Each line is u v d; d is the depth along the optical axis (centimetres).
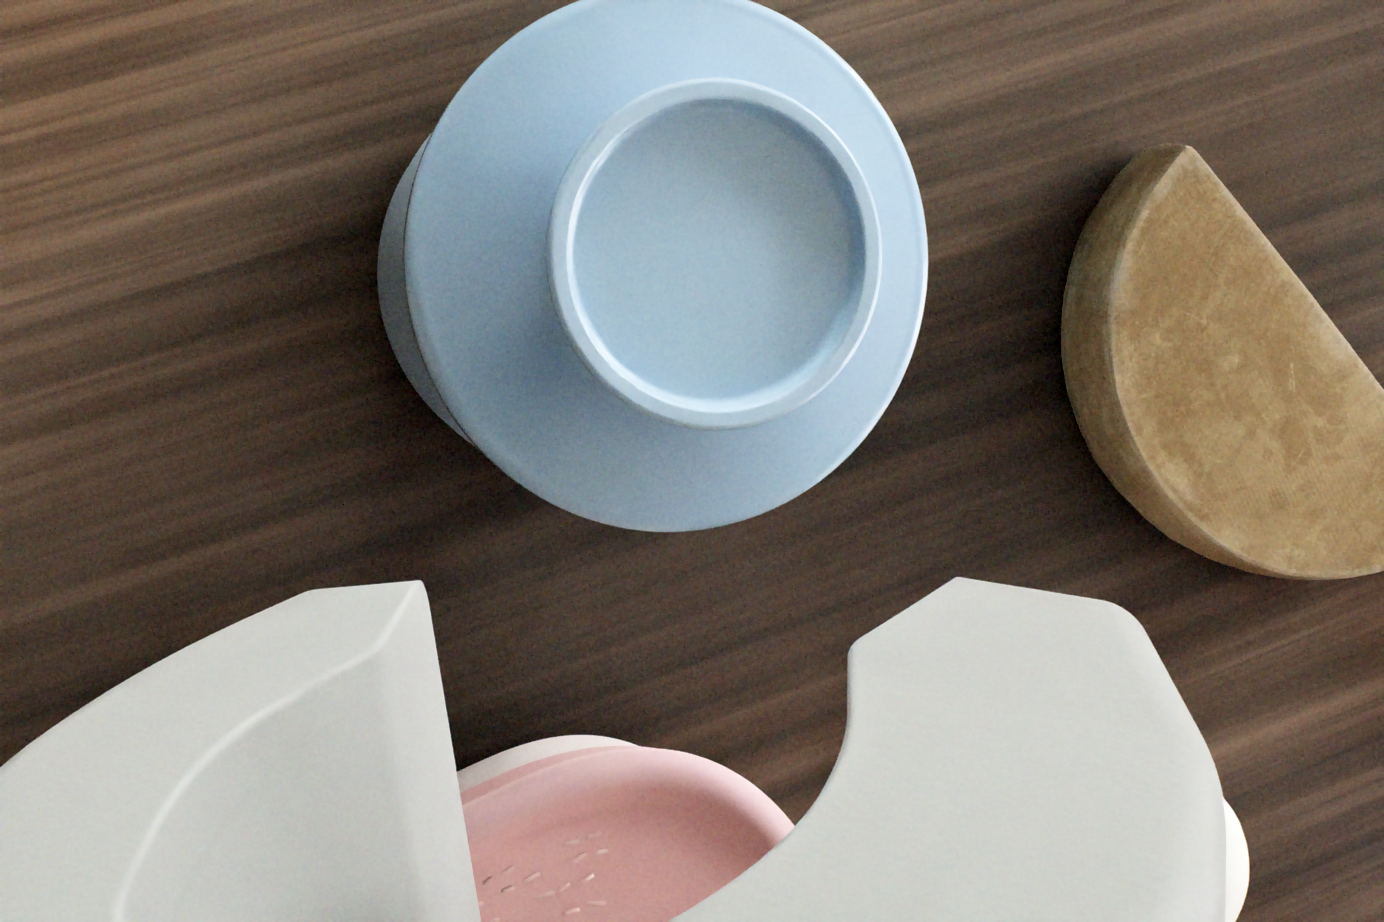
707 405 33.5
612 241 33.0
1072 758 11.5
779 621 46.9
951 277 47.8
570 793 38.4
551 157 34.3
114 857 11.4
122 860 11.3
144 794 12.2
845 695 47.4
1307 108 50.4
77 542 42.3
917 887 10.1
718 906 10.1
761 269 33.8
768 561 46.7
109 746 13.0
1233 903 46.0
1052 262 48.5
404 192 38.8
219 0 42.7
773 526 46.7
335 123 43.5
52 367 42.0
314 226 43.5
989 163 47.9
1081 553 49.0
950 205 47.7
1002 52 47.9
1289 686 50.8
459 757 44.8
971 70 47.7
